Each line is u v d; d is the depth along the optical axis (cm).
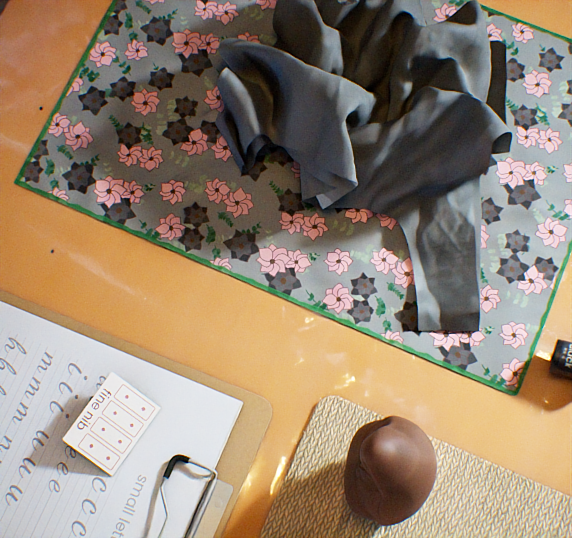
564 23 110.3
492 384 100.7
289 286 103.2
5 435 99.2
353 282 103.3
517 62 109.1
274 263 103.8
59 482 98.1
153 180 106.1
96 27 110.5
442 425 99.9
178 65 109.2
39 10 111.0
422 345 101.7
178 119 107.7
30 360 101.0
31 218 105.2
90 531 97.0
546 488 98.1
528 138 107.0
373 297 102.9
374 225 104.8
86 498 97.8
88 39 110.1
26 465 98.5
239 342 102.0
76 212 105.4
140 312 102.8
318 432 99.5
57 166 106.5
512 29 110.0
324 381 101.0
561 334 102.0
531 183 105.8
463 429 99.8
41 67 109.3
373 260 103.9
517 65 109.0
